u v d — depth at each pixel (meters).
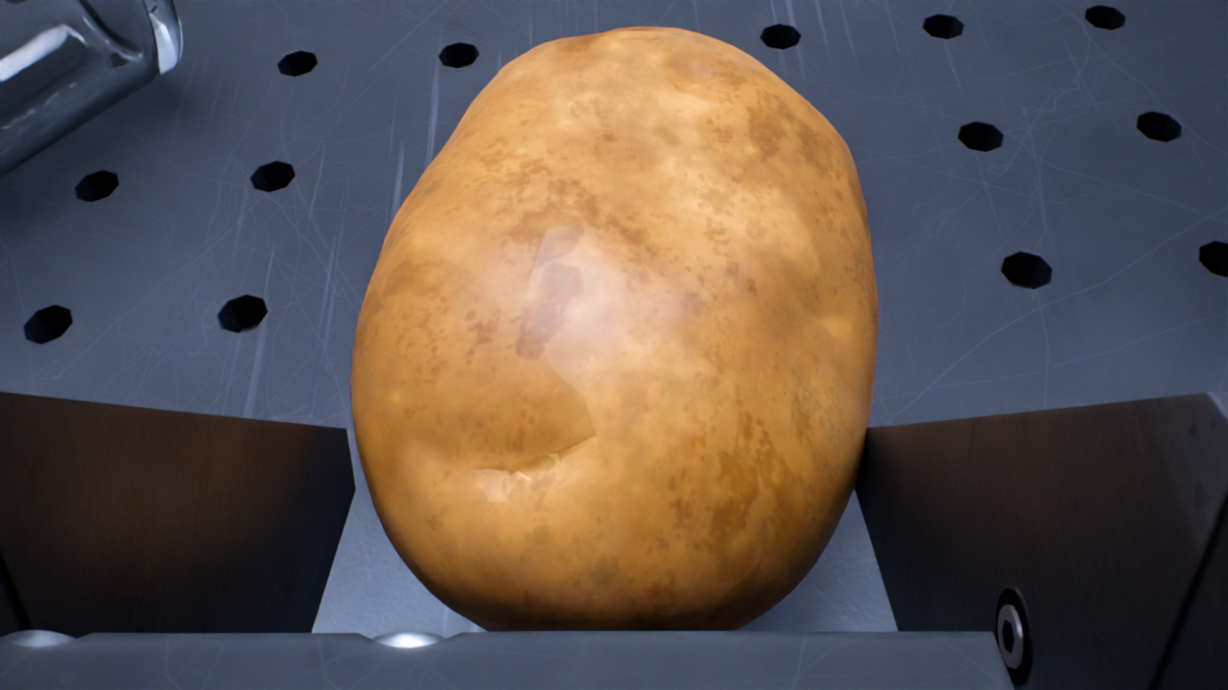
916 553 0.129
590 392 0.127
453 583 0.132
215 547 0.103
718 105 0.155
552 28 0.355
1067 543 0.087
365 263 0.297
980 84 0.330
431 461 0.132
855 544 0.240
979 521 0.108
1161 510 0.072
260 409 0.269
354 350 0.146
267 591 0.119
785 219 0.146
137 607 0.086
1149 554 0.074
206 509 0.101
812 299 0.146
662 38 0.163
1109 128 0.316
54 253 0.303
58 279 0.297
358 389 0.142
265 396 0.271
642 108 0.152
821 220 0.152
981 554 0.107
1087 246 0.290
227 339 0.282
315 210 0.309
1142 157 0.309
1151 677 0.073
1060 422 0.089
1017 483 0.098
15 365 0.280
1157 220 0.294
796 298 0.143
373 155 0.322
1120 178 0.304
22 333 0.286
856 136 0.319
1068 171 0.307
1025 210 0.298
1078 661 0.085
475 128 0.155
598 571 0.128
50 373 0.278
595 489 0.126
